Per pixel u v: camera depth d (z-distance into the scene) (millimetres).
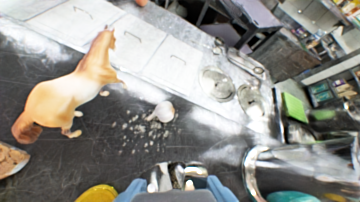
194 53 674
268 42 1851
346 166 153
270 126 669
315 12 1821
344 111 702
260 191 275
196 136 318
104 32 174
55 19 448
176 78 551
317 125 849
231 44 1310
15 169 164
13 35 249
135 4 680
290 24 2058
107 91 281
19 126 128
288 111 812
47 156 196
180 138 300
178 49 639
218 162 310
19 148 185
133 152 249
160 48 595
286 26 1952
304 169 197
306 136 720
